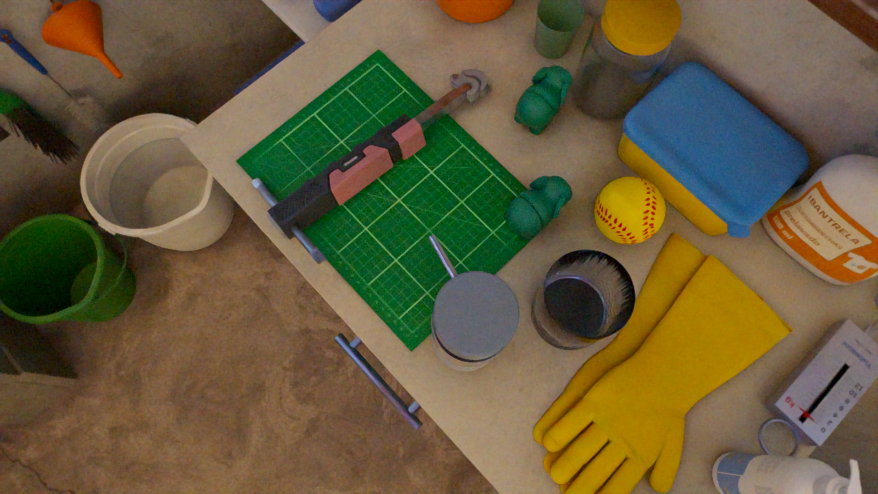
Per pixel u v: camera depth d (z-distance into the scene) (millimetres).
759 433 586
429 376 611
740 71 634
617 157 686
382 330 625
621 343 620
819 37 539
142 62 1315
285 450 1327
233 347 1393
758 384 611
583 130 696
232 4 1380
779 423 600
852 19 339
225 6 1369
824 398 586
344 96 704
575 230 659
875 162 519
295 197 631
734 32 606
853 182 527
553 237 657
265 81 712
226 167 679
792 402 585
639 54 580
